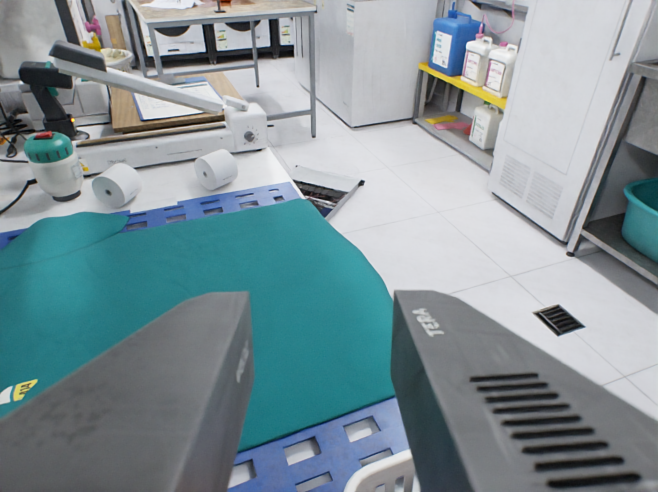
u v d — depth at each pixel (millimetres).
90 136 1241
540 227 2467
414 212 2610
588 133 2031
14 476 59
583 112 2032
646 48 1798
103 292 703
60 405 73
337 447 503
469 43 3009
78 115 1273
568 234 2291
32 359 598
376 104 3571
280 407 539
